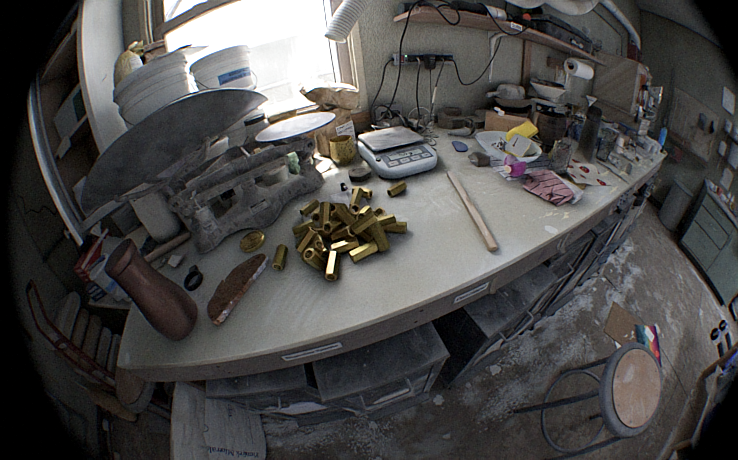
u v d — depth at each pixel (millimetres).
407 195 582
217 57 426
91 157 416
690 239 920
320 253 427
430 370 478
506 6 723
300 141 511
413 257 425
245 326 330
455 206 531
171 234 534
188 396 455
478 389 900
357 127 949
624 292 1066
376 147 648
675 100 853
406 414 855
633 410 236
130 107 315
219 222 498
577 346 923
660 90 576
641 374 306
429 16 584
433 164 685
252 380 375
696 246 826
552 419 668
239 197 639
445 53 812
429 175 652
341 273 411
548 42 743
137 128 196
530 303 464
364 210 510
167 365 252
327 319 341
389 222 448
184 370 283
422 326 465
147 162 262
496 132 808
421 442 738
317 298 372
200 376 312
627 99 937
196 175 468
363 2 516
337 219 475
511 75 999
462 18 581
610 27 837
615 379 348
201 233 463
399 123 916
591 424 547
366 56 767
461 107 1045
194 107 269
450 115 939
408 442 744
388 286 382
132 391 341
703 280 681
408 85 899
